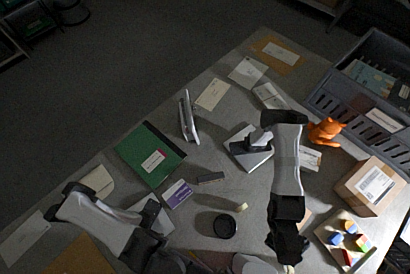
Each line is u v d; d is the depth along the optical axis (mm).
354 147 937
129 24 2620
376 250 730
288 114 538
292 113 512
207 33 2490
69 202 434
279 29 2490
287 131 483
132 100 2055
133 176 905
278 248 456
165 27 2567
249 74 1154
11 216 1573
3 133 1924
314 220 801
